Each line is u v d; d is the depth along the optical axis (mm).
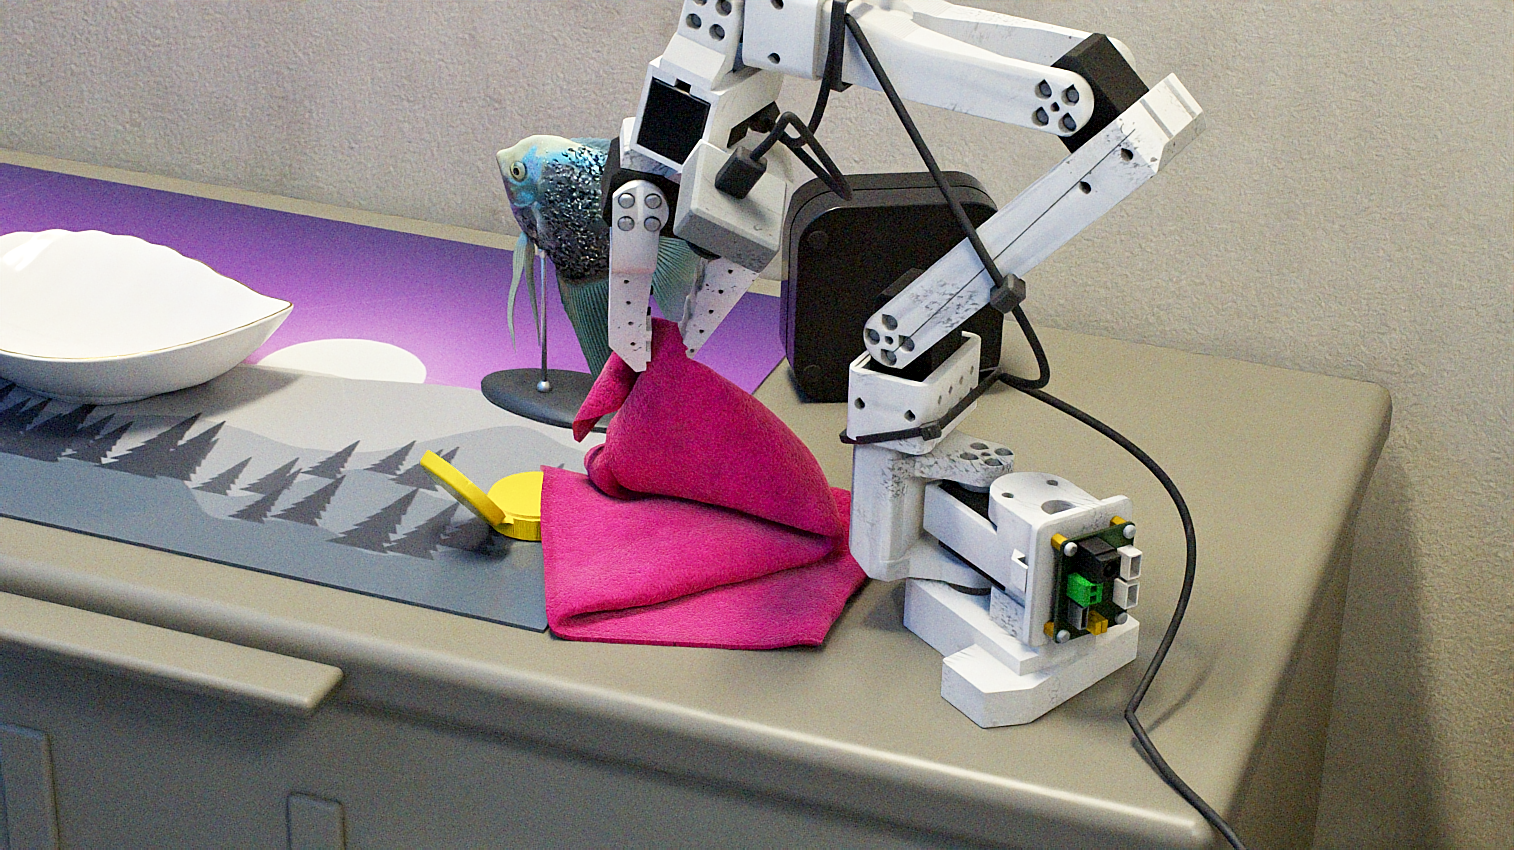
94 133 1547
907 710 1059
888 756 1033
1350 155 1306
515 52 1436
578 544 1140
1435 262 1313
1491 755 1407
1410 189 1303
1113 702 1068
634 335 1118
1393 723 1418
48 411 1259
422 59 1456
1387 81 1286
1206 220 1344
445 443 1241
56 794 1198
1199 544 1181
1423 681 1403
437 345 1331
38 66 1542
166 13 1499
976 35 1026
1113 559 1017
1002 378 1089
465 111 1460
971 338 1089
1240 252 1344
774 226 1013
